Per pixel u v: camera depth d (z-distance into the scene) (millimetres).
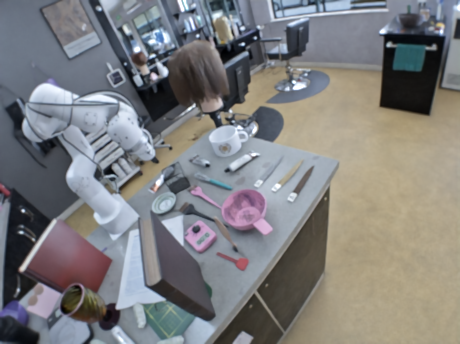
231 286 509
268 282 571
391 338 896
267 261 531
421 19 1653
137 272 606
